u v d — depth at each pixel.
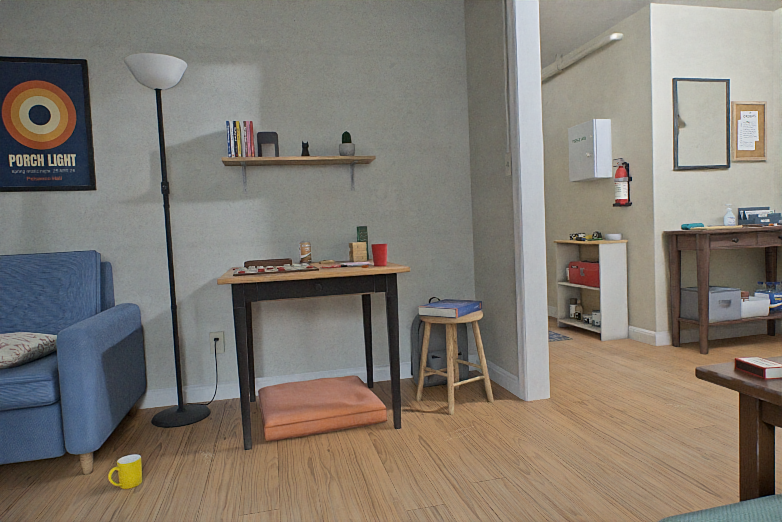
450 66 3.031
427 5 2.982
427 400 2.630
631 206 3.701
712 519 0.484
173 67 2.399
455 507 1.613
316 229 2.892
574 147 4.087
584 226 4.267
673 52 3.464
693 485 1.678
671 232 3.412
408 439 2.152
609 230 3.956
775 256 3.627
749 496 0.937
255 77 2.778
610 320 3.748
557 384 2.791
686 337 3.579
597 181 4.064
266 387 2.640
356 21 2.891
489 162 2.821
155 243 2.700
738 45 3.584
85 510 1.700
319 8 2.840
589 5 3.396
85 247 2.624
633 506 1.572
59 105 2.554
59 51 2.556
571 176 4.151
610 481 1.728
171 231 2.716
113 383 2.128
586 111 4.149
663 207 3.502
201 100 2.720
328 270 2.188
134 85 2.642
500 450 2.006
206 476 1.903
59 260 2.364
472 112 3.008
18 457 1.868
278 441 2.195
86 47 2.583
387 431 2.248
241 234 2.799
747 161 3.648
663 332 3.542
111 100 2.620
